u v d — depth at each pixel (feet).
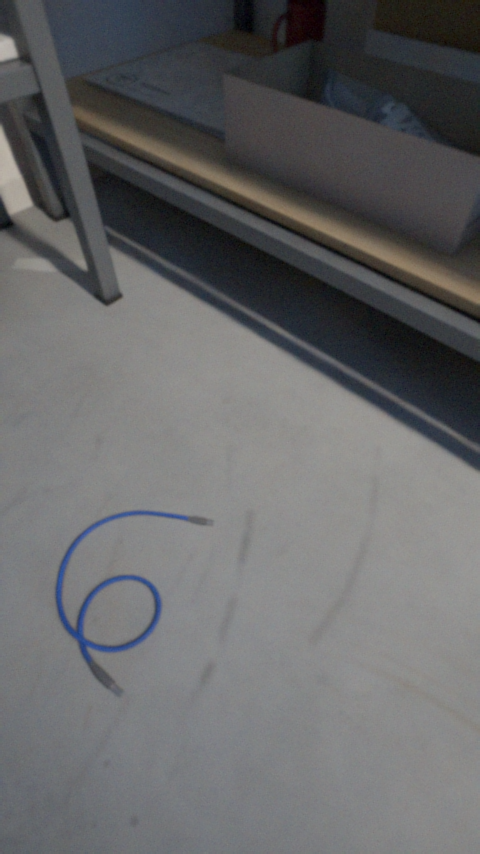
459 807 1.499
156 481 2.192
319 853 1.431
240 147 2.362
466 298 1.798
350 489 2.176
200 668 1.722
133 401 2.482
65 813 1.481
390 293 1.902
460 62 2.372
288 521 2.077
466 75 2.387
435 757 1.572
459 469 2.247
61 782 1.525
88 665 1.725
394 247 1.996
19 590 1.885
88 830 1.458
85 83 3.112
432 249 1.990
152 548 1.996
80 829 1.459
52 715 1.632
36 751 1.572
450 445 2.331
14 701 1.657
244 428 2.382
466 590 1.901
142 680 1.697
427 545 2.015
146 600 1.866
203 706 1.650
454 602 1.872
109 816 1.476
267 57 2.316
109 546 1.999
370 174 1.983
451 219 1.868
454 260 1.943
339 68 2.464
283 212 2.159
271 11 3.788
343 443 2.332
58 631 1.794
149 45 3.722
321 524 2.069
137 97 2.903
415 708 1.653
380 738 1.600
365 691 1.683
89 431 2.362
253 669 1.721
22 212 3.610
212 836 1.450
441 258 1.951
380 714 1.641
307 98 2.679
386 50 2.559
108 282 2.849
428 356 2.705
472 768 1.557
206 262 3.237
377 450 2.308
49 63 1.993
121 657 1.741
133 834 1.452
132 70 3.187
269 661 1.738
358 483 2.196
